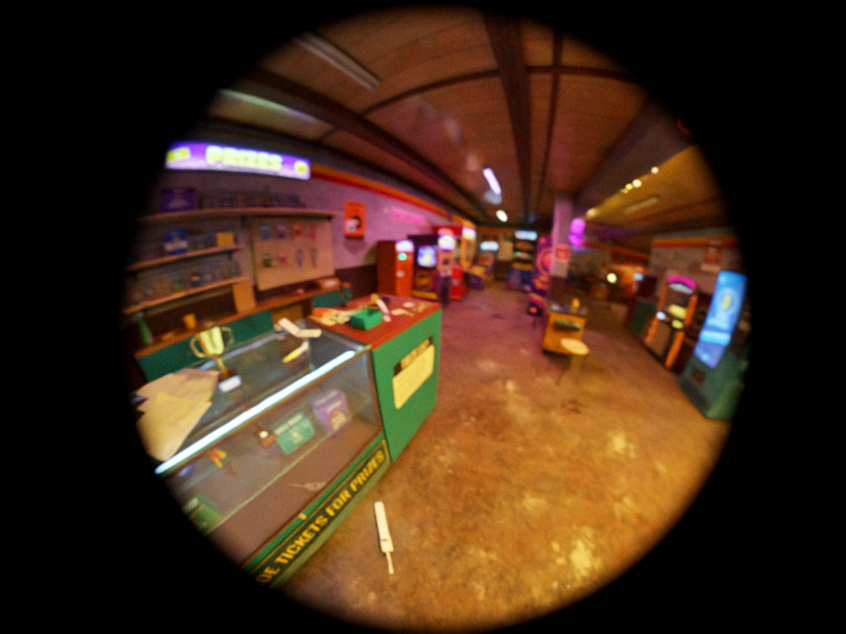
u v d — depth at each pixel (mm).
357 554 503
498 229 8175
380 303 1022
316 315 973
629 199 2012
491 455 1159
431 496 879
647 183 1329
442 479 993
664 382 1589
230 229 1121
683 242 1862
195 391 320
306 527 439
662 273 2637
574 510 665
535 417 1474
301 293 1830
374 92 903
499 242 8357
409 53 545
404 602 308
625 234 4039
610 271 6368
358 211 2554
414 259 3800
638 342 2856
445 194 4269
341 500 647
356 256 2770
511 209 5088
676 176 866
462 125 1425
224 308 1234
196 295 956
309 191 1765
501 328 3399
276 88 510
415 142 1829
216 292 1136
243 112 630
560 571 363
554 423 1380
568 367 2195
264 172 1185
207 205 813
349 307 1176
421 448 1221
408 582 404
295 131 1184
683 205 1248
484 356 2484
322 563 411
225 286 1211
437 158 2294
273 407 391
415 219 3955
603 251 6282
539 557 466
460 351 2594
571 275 7301
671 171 855
